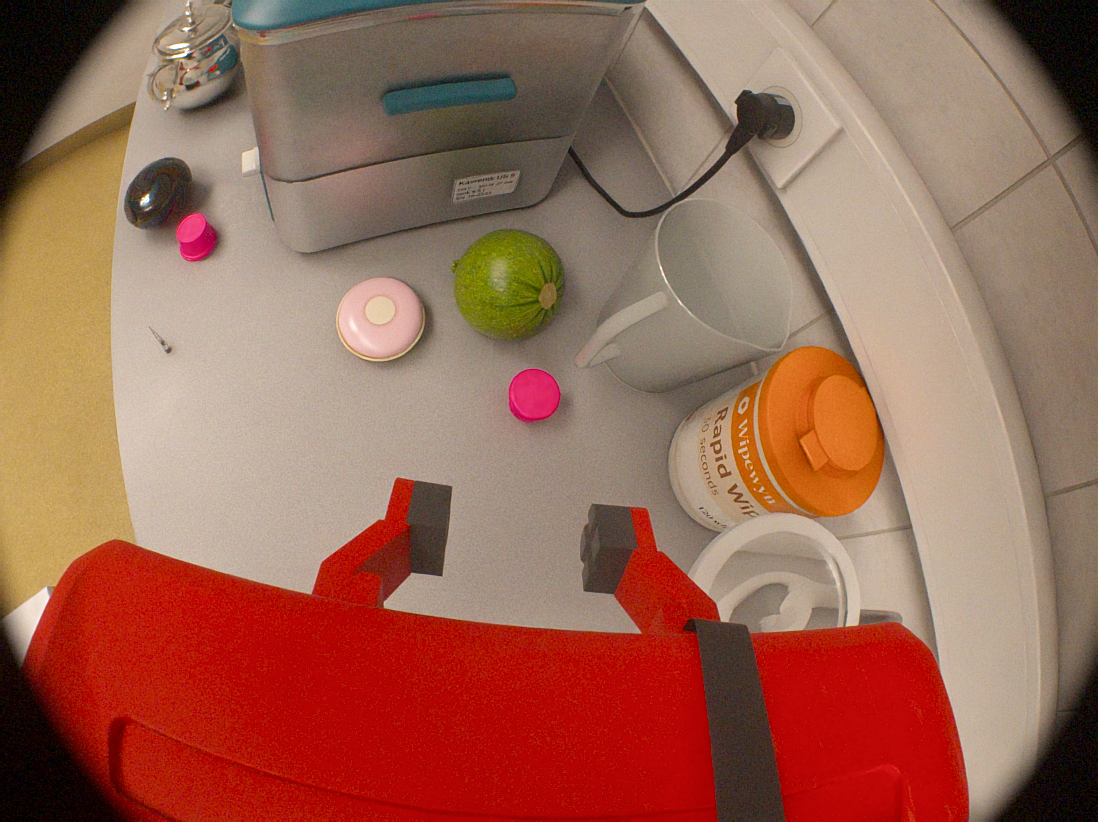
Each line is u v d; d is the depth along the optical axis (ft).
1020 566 0.814
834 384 1.142
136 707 0.188
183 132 1.441
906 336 1.035
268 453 1.306
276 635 0.262
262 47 0.705
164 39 1.097
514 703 0.266
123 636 0.218
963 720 0.961
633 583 0.429
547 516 1.475
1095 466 0.692
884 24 0.854
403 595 1.316
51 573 2.998
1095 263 0.600
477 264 1.328
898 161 0.952
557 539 1.466
